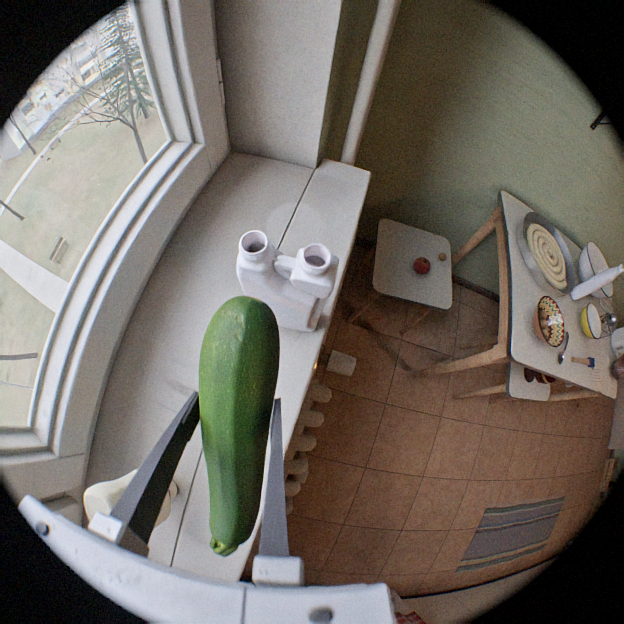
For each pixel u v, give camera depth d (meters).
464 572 0.852
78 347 0.212
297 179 0.426
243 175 0.421
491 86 0.452
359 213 0.414
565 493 1.009
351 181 0.435
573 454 1.125
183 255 0.364
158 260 0.356
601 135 0.318
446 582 0.832
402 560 0.918
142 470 0.092
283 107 0.329
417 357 1.303
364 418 1.187
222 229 0.383
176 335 0.327
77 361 0.207
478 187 0.831
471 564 0.870
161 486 0.097
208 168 0.353
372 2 0.257
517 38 0.258
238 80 0.291
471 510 1.025
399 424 1.187
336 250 0.386
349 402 1.208
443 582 0.834
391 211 1.159
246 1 0.160
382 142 0.832
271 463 0.111
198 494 0.263
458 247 1.197
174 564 0.214
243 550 0.240
